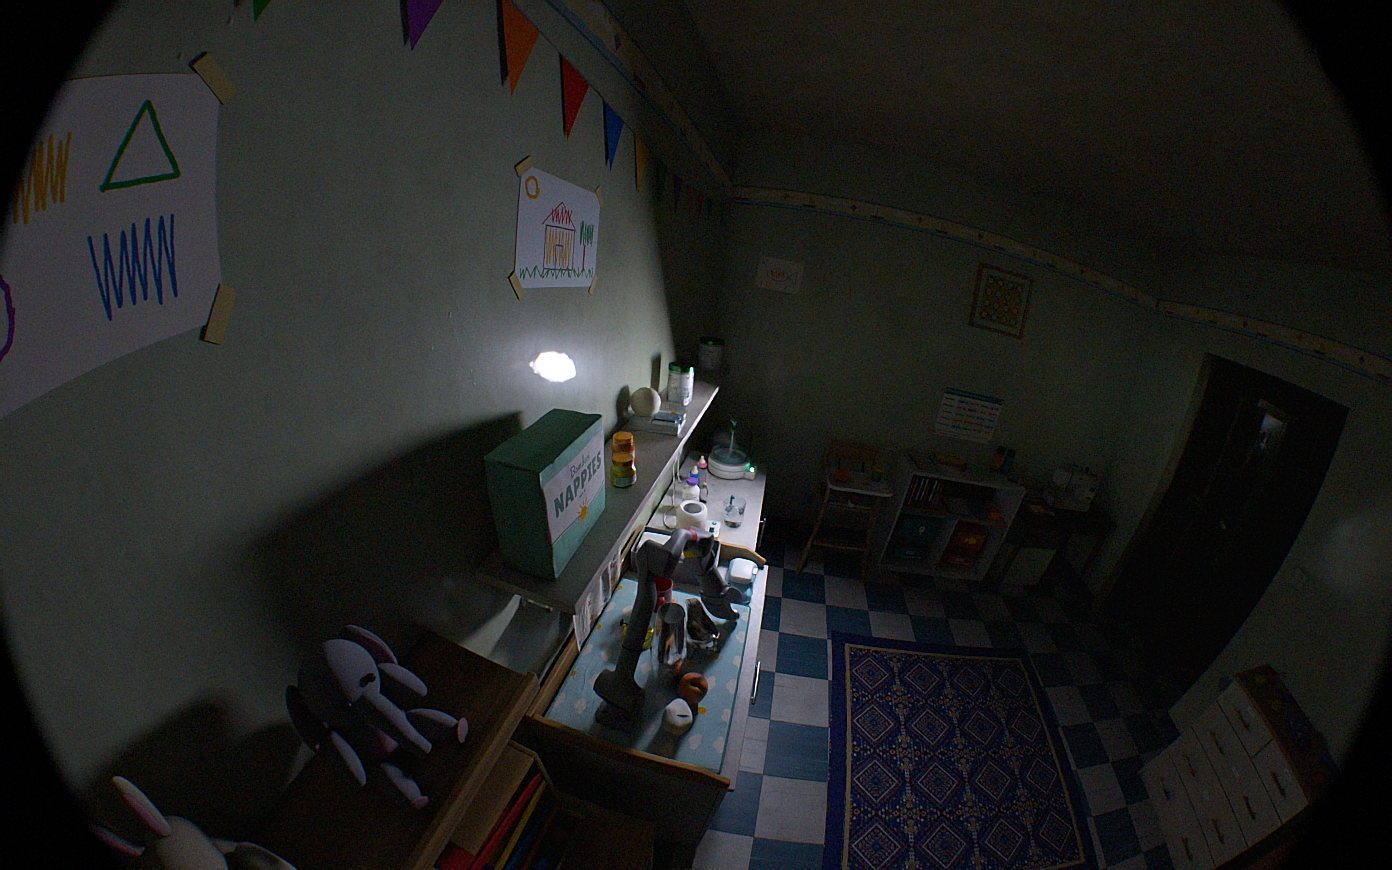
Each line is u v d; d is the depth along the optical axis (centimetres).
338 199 26.1
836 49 107.6
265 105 14.5
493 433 61.6
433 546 49.7
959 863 85.4
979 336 232.7
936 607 236.8
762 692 179.5
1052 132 109.6
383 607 40.0
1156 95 49.3
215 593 17.9
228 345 19.0
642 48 75.3
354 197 27.8
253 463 22.8
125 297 8.7
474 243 47.9
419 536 46.8
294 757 22.0
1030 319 218.1
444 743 33.4
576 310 81.6
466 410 54.1
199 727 12.3
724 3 88.5
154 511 12.8
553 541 58.0
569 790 99.1
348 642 27.6
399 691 31.9
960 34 75.4
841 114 168.9
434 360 45.9
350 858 16.5
